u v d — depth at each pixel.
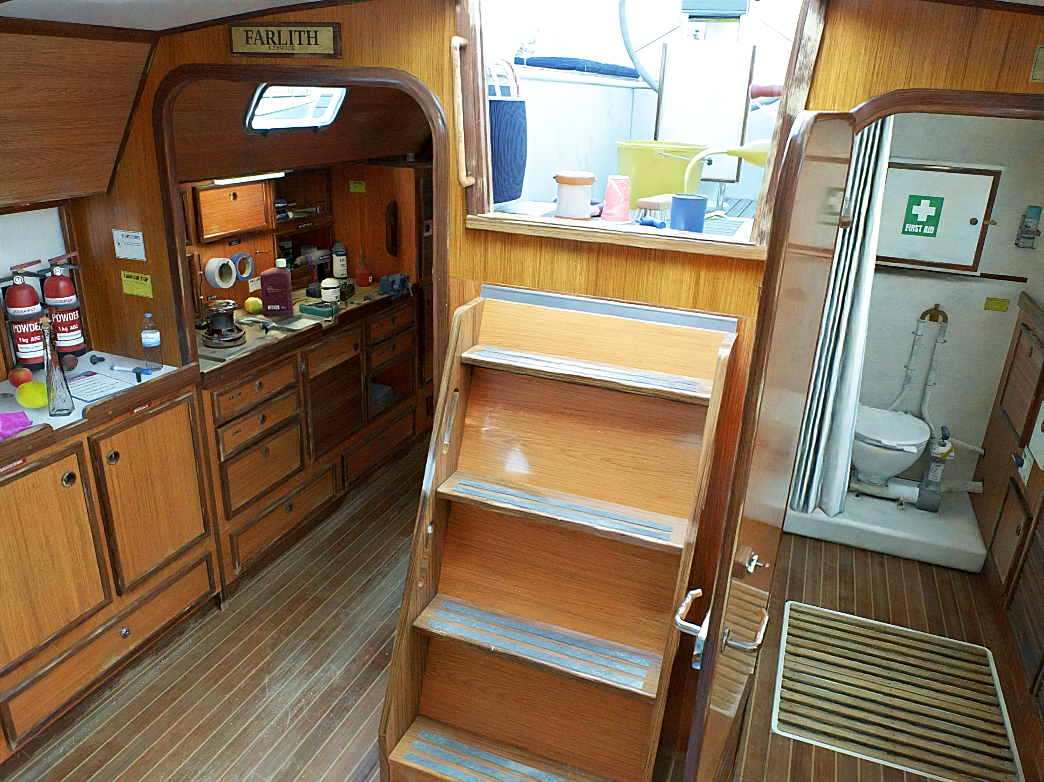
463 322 1.754
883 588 2.943
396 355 3.491
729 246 1.610
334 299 3.223
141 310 2.343
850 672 2.499
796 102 1.487
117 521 2.138
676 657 1.600
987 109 1.381
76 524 2.009
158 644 2.435
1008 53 1.348
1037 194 3.015
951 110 1.403
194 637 2.530
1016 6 1.317
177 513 2.356
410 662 1.794
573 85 2.472
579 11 3.413
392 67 1.787
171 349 2.349
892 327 3.380
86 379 2.228
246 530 2.677
